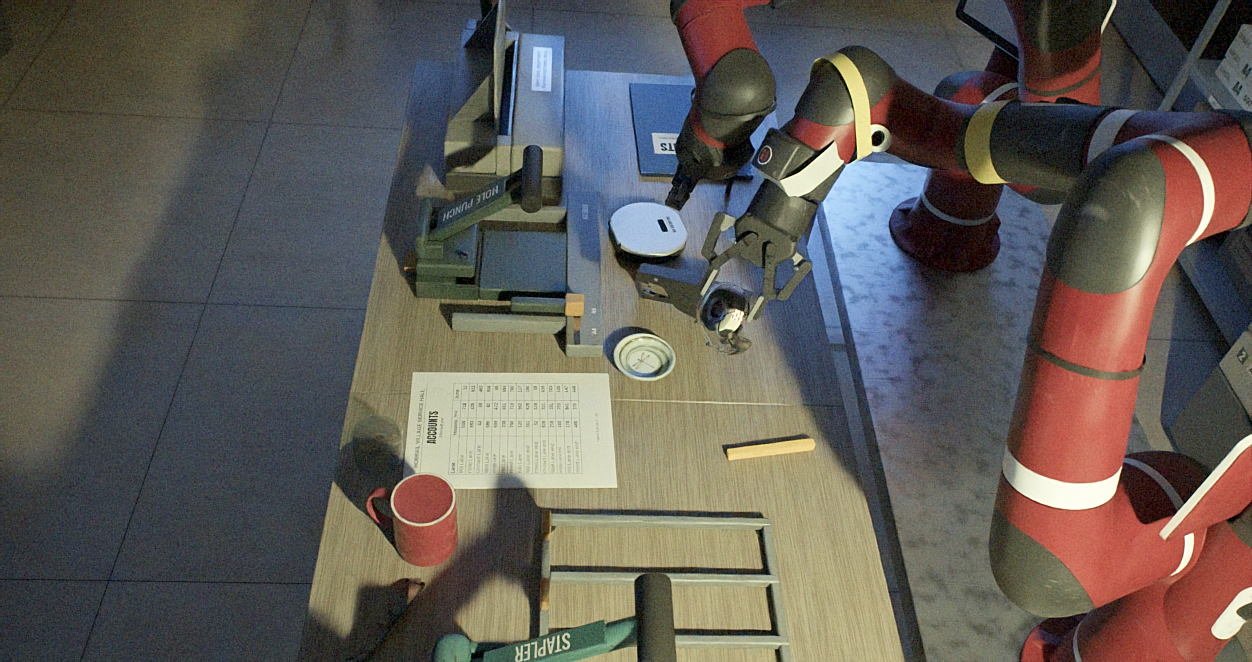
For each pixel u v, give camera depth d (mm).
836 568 1358
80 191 2867
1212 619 1087
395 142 3149
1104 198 849
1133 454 1122
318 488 2262
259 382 2453
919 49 3823
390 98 3307
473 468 1414
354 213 2905
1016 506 1004
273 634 2020
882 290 1809
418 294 1625
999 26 1632
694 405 1532
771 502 1422
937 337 1739
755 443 1492
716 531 1382
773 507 1417
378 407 1477
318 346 2549
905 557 1429
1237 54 2798
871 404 1621
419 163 1874
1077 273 877
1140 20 3897
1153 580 1064
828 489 1447
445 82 2062
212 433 2339
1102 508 978
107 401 2375
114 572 2081
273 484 2259
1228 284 2843
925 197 1856
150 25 3477
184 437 2324
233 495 2231
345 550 1312
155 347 2500
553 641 1077
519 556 1329
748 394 1557
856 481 1461
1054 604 1034
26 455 2254
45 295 2586
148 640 1989
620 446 1467
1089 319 882
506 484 1401
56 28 3415
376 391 1497
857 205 1971
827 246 1920
